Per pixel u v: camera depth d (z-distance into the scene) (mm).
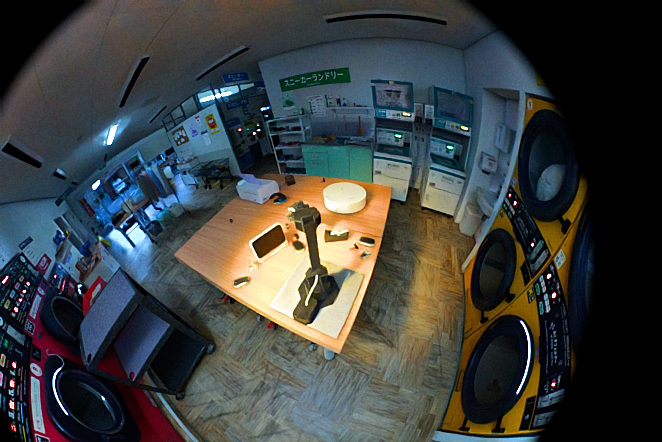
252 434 982
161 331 1082
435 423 615
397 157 1863
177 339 1532
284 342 1511
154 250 3197
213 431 1018
